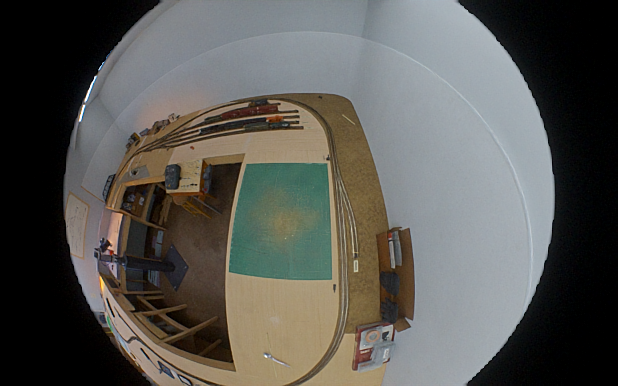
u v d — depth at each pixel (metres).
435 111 0.275
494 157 0.117
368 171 0.739
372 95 0.666
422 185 0.391
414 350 0.216
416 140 0.397
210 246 1.515
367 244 0.582
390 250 0.468
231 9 0.279
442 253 0.278
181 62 0.537
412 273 0.390
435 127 0.294
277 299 0.484
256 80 0.930
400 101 0.437
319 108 0.977
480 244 0.154
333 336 0.411
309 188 0.689
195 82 0.777
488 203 0.144
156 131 0.988
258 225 0.610
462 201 0.226
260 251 0.564
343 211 0.641
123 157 0.907
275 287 0.506
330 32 0.574
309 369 0.325
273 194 0.673
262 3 0.301
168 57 0.413
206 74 0.747
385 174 0.648
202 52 0.548
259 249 0.567
